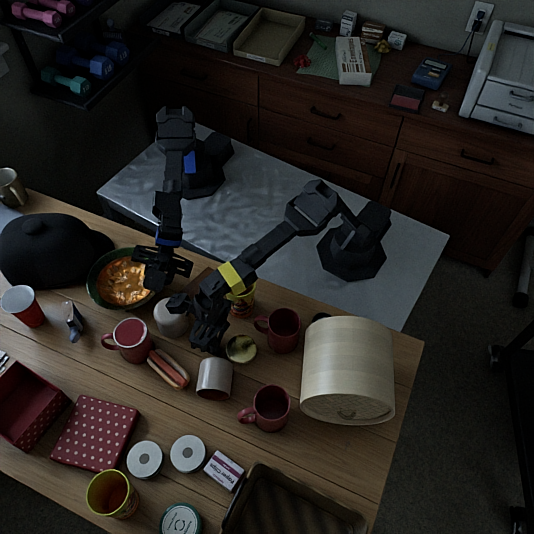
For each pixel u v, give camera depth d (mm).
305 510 982
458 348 2026
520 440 1624
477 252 2118
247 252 1050
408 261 1448
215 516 980
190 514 935
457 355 2007
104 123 2080
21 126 1667
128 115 2221
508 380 1768
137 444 1037
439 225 2091
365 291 1383
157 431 1077
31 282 1251
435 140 1766
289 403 1020
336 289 1386
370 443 1069
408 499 1685
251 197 1590
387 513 1658
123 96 2137
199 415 1099
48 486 1007
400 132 1803
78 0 1457
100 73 1611
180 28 1914
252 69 1850
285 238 1059
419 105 1722
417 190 1992
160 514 980
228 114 2114
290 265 1432
